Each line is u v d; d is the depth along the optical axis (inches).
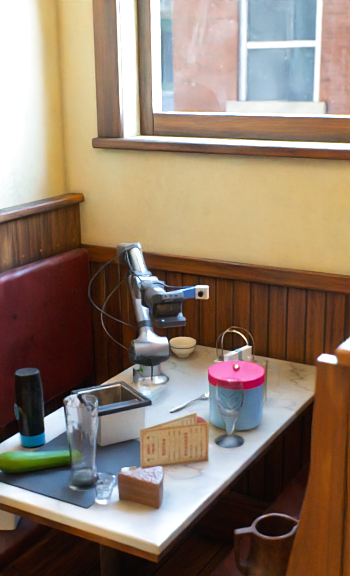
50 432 85.08
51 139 112.37
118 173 111.55
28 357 105.64
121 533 66.76
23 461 75.64
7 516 86.14
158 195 109.18
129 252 100.20
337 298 99.67
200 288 90.38
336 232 97.80
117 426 81.76
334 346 101.45
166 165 107.41
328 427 53.73
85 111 111.79
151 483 69.58
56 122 112.85
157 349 96.45
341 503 54.65
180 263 109.04
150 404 82.62
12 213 101.46
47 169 112.43
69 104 112.84
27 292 103.79
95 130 111.72
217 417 84.99
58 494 72.61
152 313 87.64
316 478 55.15
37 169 110.58
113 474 75.98
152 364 96.39
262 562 73.53
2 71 102.33
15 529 86.99
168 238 110.05
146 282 93.37
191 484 74.23
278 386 96.25
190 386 96.61
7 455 75.55
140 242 112.52
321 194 97.58
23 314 103.65
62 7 109.54
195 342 105.80
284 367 102.18
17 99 105.37
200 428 77.40
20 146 107.01
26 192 109.20
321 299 100.78
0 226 101.30
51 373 110.39
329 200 97.26
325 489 55.01
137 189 110.63
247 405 83.78
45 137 111.20
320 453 54.52
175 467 77.37
